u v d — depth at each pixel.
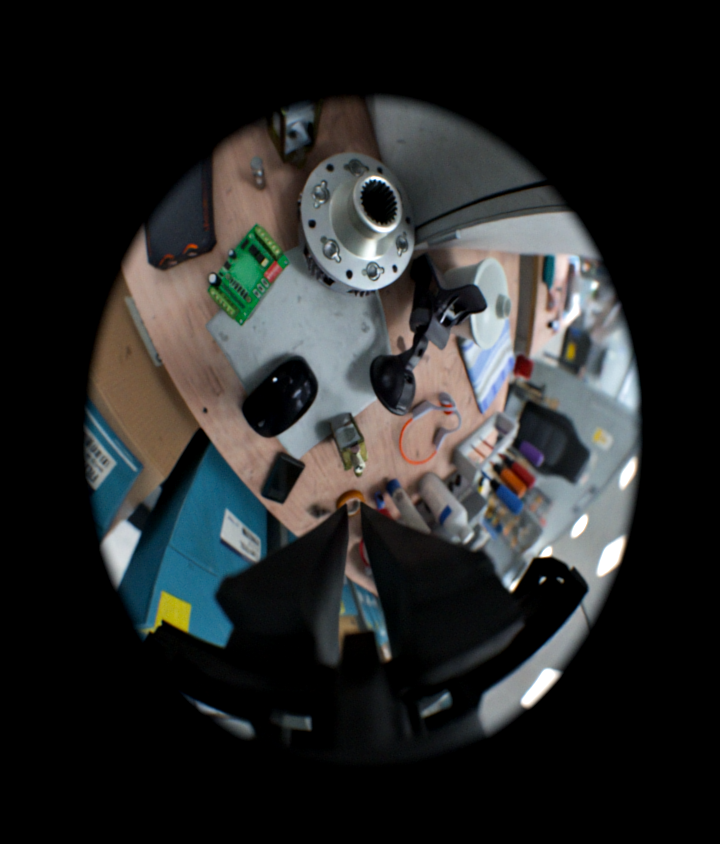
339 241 0.113
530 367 0.377
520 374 0.396
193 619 0.086
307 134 0.061
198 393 0.151
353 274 0.131
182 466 0.209
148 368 0.116
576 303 0.337
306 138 0.063
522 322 0.328
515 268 0.248
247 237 0.101
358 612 0.556
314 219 0.097
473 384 0.332
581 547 2.049
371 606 0.772
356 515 0.374
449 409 0.274
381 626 0.741
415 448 0.352
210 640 0.089
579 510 1.733
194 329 0.122
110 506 0.052
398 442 0.322
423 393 0.294
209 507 0.180
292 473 0.242
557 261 0.229
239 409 0.183
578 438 0.828
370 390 0.249
